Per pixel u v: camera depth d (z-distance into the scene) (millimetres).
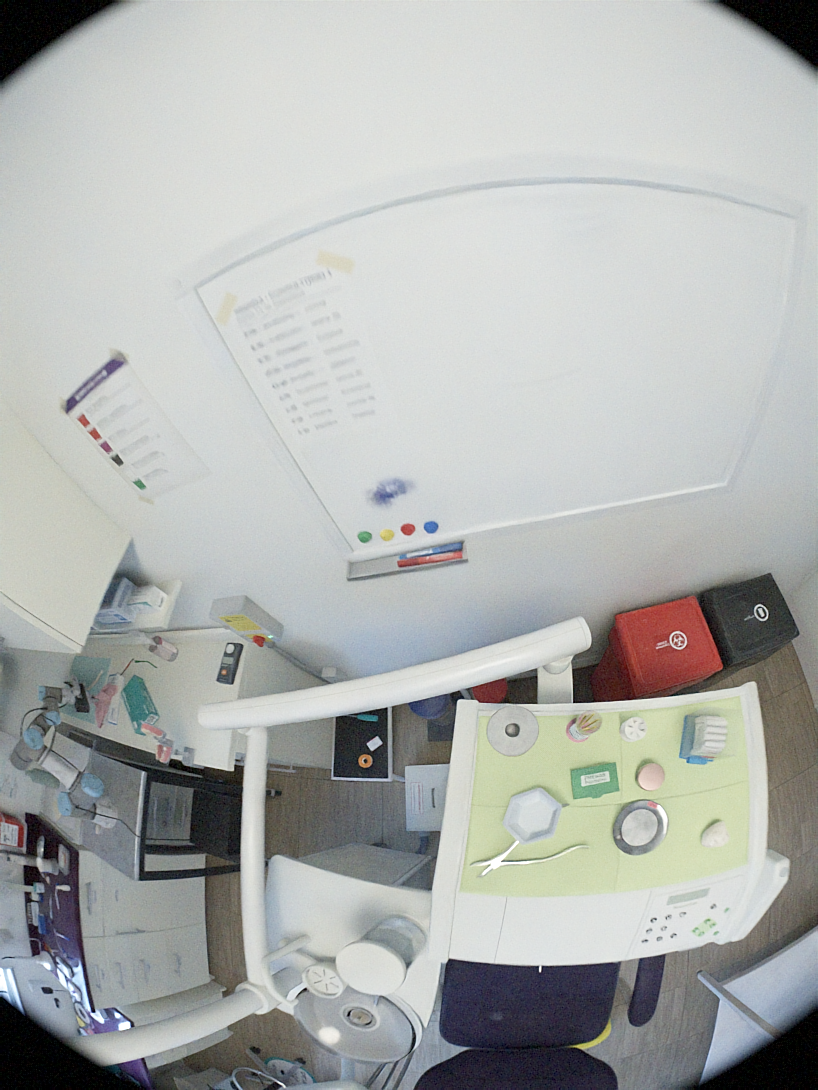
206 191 231
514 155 217
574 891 314
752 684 404
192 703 976
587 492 628
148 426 479
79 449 489
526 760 470
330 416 492
